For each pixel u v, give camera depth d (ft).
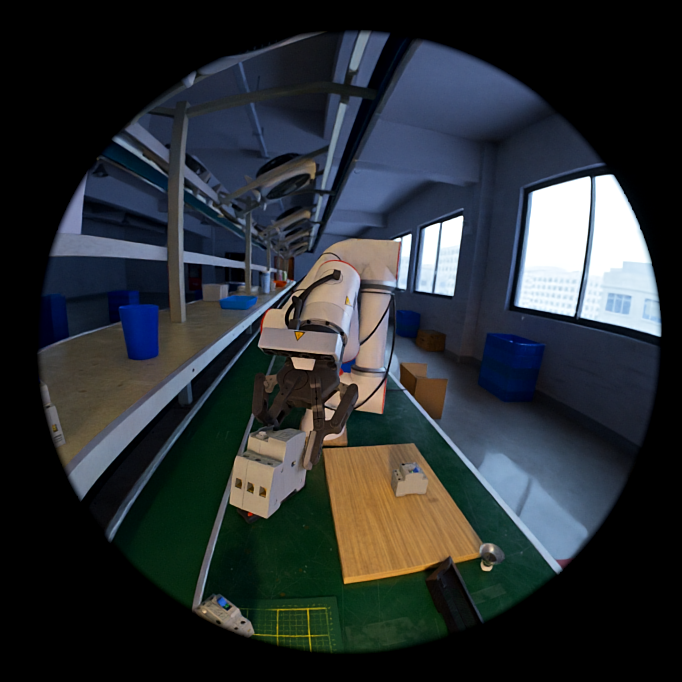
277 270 15.332
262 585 1.391
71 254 1.464
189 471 2.256
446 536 1.748
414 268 23.767
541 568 1.476
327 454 2.600
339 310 1.264
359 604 1.329
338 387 1.105
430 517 1.915
